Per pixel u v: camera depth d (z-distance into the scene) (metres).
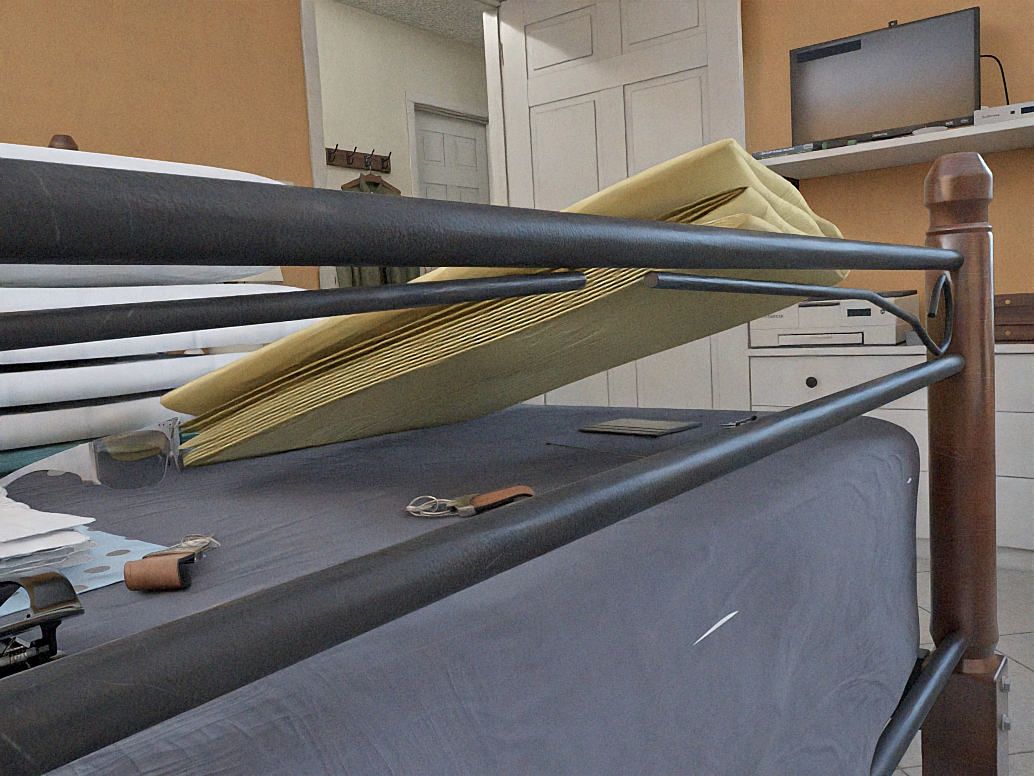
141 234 0.192
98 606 0.420
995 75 2.601
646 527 0.521
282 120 2.698
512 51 3.523
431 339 0.564
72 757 0.183
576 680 0.398
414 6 4.810
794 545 0.591
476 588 0.410
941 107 2.538
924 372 0.769
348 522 0.565
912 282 2.802
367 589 0.246
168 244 0.199
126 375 0.957
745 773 0.491
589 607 0.424
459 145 5.581
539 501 0.321
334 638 0.237
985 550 0.921
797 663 0.615
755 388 2.716
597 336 0.675
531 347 0.621
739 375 3.065
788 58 2.972
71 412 0.914
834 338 2.548
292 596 0.230
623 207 0.522
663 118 3.145
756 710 0.507
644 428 0.883
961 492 0.919
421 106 5.235
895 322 2.451
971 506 0.917
